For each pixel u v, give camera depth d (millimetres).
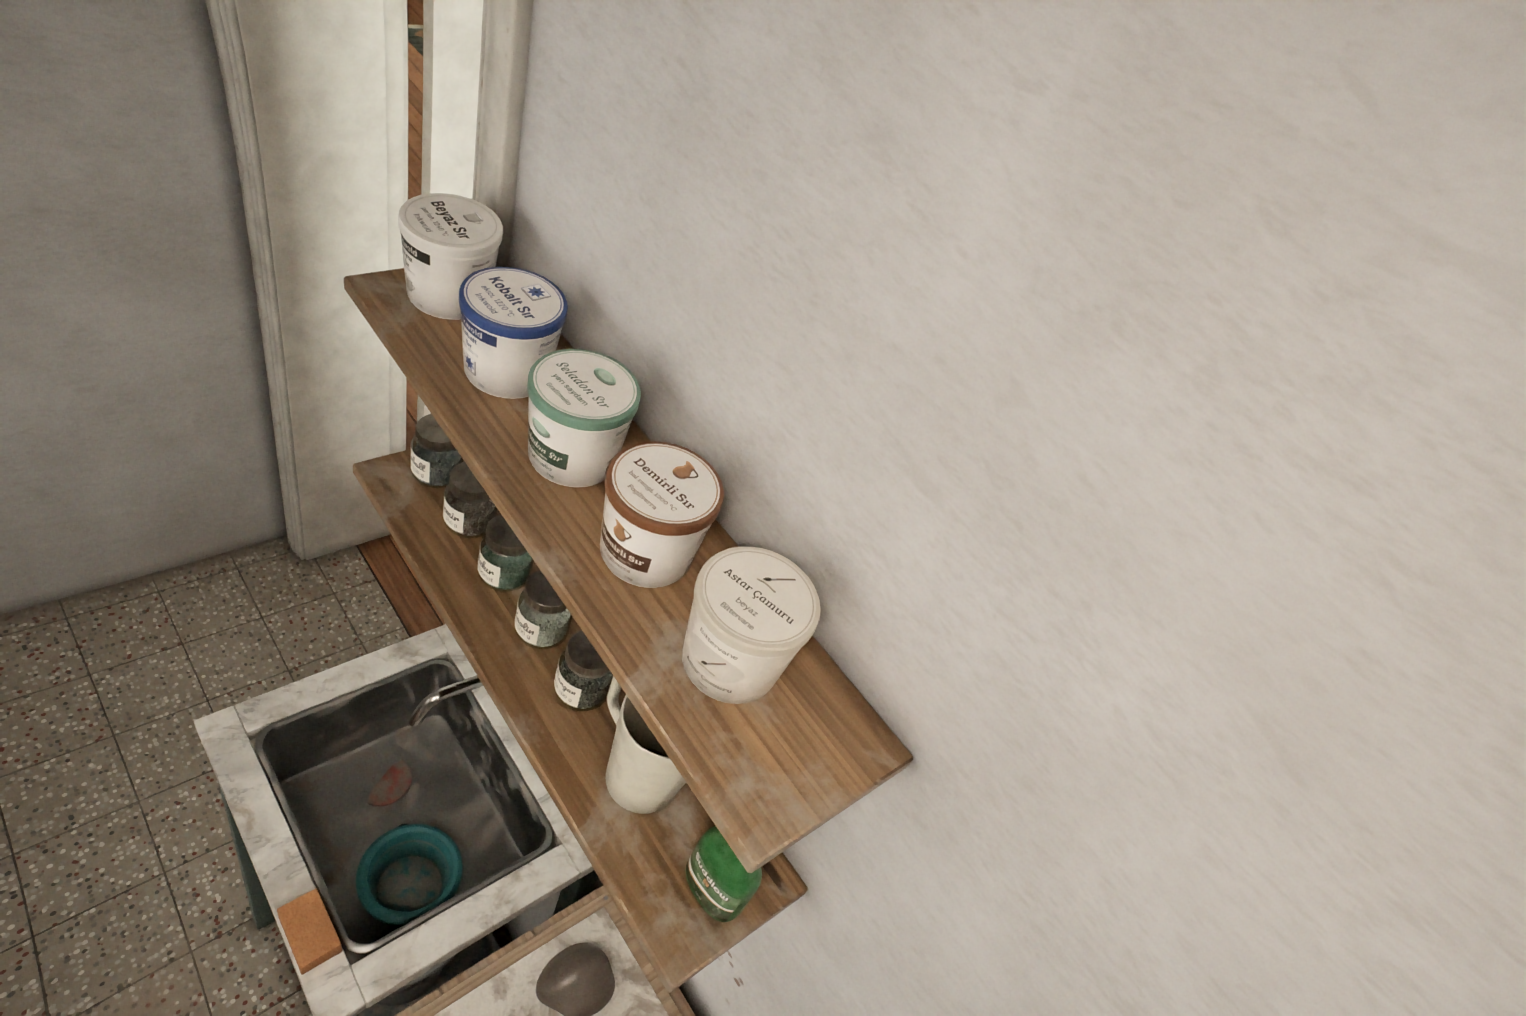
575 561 921
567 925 1464
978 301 666
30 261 1937
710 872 1001
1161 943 715
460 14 1902
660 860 1072
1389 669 531
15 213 1872
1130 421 603
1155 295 566
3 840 2166
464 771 1798
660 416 1040
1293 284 507
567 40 961
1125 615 650
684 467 900
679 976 994
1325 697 562
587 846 1062
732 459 958
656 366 1016
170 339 2202
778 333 843
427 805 1736
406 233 1040
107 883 2145
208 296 2182
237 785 1490
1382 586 520
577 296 1102
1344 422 509
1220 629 599
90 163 1873
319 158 1982
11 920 2079
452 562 1273
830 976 1121
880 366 758
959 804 846
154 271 2073
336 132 1965
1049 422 650
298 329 2243
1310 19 473
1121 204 566
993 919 857
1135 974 745
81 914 2102
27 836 2178
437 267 1056
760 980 1273
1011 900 831
